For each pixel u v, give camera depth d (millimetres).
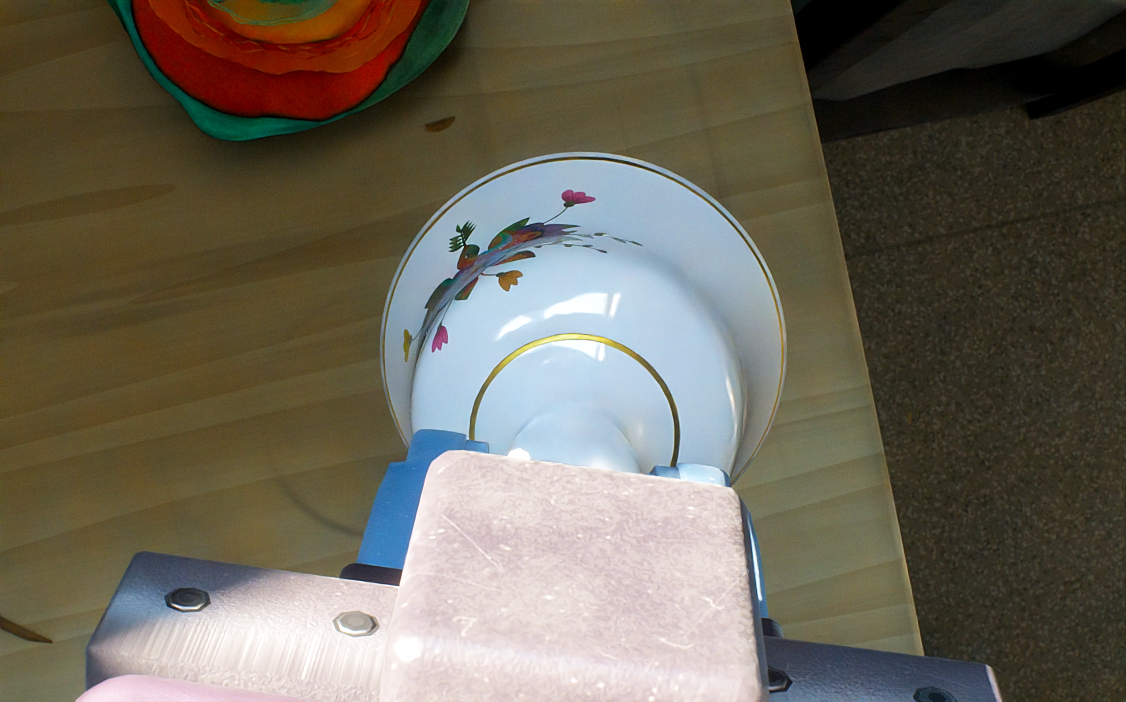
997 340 1360
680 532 153
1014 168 1359
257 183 437
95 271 436
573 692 133
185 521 438
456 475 158
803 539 445
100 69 435
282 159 438
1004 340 1361
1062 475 1365
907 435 1358
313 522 439
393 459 440
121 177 436
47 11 434
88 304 436
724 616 141
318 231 438
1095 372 1365
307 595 175
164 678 159
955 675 176
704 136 443
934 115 1275
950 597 1361
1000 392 1361
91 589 437
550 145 441
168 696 155
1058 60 1279
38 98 434
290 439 439
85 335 436
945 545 1361
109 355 436
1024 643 1365
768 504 445
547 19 440
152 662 163
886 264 1355
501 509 153
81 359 436
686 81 442
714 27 443
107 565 437
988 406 1361
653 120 442
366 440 440
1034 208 1361
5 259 435
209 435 438
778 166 444
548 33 440
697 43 442
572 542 149
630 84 442
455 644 133
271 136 437
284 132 421
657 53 442
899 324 1356
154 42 421
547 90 441
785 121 444
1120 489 1367
